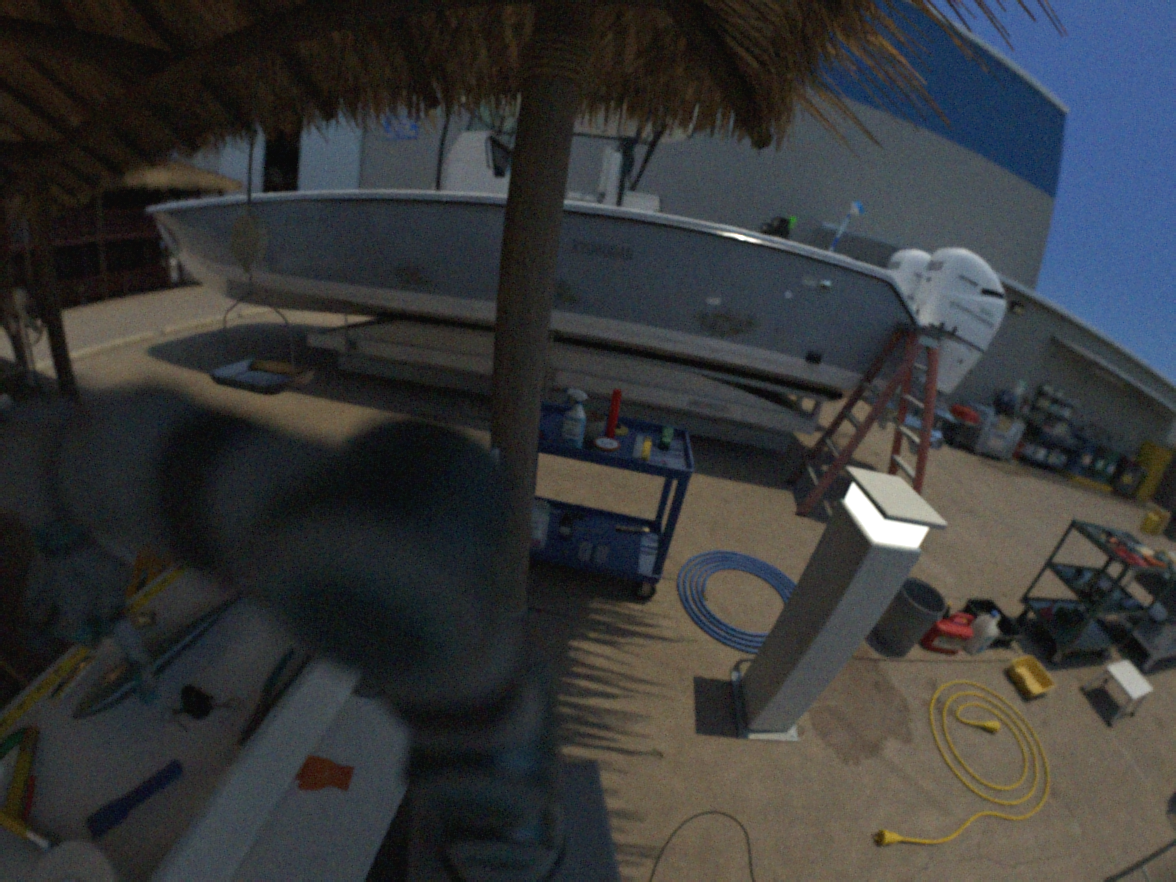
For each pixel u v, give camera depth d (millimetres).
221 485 114
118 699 324
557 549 2070
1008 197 10980
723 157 12920
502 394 1255
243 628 573
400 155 14230
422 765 183
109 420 99
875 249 9374
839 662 1156
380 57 1318
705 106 1425
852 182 12418
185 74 874
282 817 646
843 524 1125
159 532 112
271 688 488
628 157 3463
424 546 113
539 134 929
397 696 160
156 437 108
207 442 117
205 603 585
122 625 222
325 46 1221
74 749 234
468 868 293
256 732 351
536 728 218
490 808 184
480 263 3132
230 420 131
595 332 3298
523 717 201
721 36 1086
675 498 1728
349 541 105
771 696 1276
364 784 812
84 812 177
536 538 2003
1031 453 6080
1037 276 11912
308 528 103
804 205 13149
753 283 2890
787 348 3084
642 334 3239
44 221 1278
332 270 3319
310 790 739
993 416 5521
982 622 1719
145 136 1528
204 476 111
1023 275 12095
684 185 13590
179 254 4086
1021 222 11226
